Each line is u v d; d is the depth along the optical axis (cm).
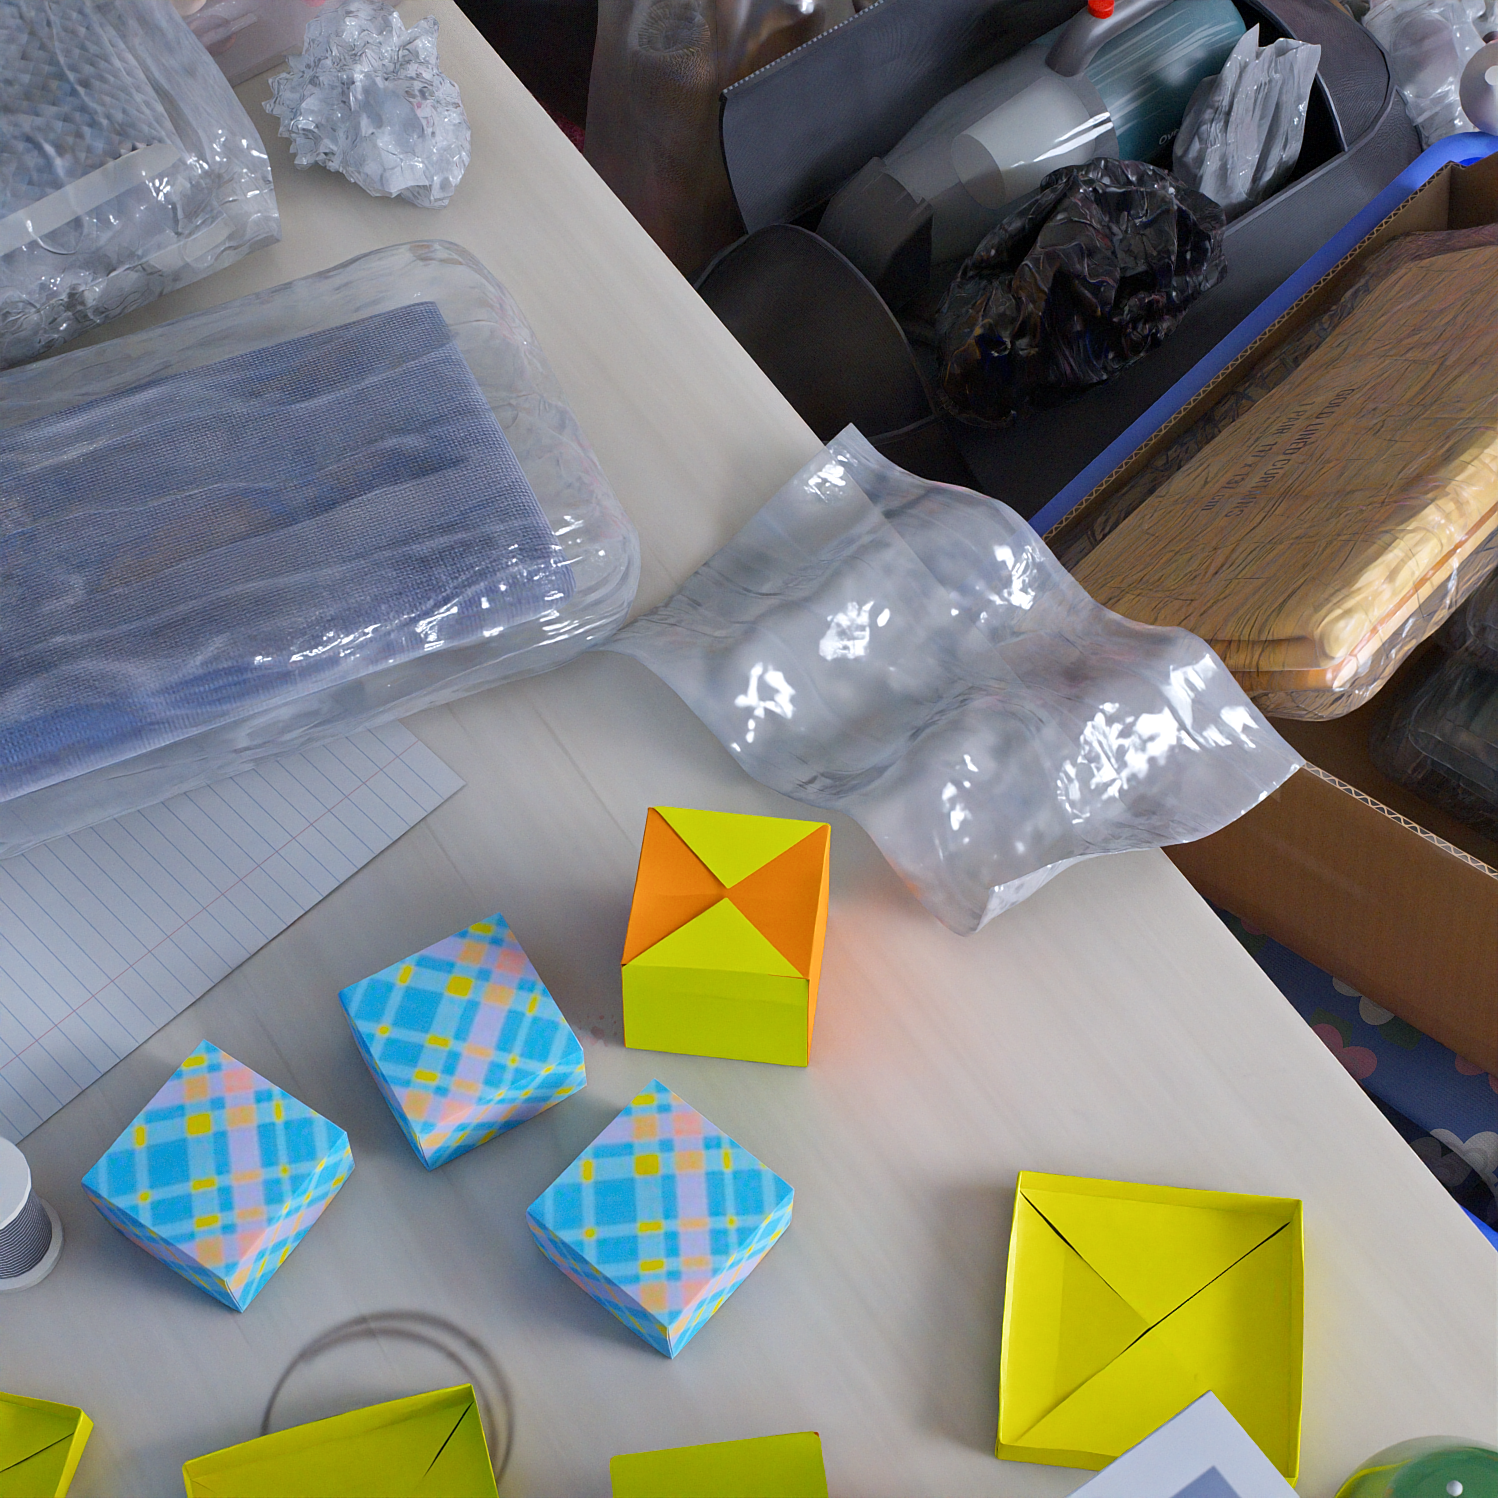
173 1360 76.7
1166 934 83.7
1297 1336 76.0
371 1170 79.7
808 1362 76.5
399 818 86.1
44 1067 81.6
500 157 101.7
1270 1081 81.0
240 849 85.5
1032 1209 78.8
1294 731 126.1
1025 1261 78.0
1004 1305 76.0
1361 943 114.1
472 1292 77.7
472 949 80.6
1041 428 162.7
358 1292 77.7
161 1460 75.1
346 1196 79.3
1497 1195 119.2
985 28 172.5
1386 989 115.2
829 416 158.5
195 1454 75.2
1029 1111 80.5
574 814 86.2
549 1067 78.6
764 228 164.7
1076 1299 77.2
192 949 83.6
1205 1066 81.3
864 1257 78.1
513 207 100.3
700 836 79.5
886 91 169.4
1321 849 111.4
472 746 87.6
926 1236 78.5
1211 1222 78.5
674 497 93.0
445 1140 78.6
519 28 201.0
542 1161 79.8
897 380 158.5
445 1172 79.7
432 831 85.9
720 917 78.0
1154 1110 80.5
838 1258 78.1
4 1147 75.4
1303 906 115.5
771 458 93.9
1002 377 155.5
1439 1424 75.3
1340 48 171.5
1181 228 158.9
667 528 92.3
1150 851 85.3
